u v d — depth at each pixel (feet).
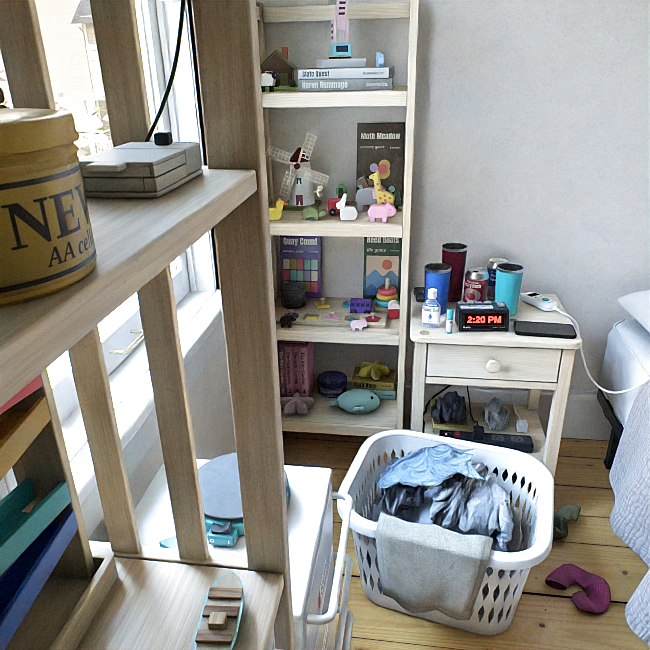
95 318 0.791
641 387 4.940
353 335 5.646
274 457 1.960
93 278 0.806
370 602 4.854
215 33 1.455
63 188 0.741
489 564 4.008
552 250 6.055
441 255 6.243
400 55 5.523
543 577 5.045
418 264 6.319
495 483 4.718
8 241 0.694
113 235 1.003
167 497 3.207
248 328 1.776
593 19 5.187
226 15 1.435
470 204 5.985
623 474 5.037
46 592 2.076
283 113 5.886
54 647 1.793
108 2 1.480
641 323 5.469
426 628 4.623
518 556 3.990
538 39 5.309
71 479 1.966
